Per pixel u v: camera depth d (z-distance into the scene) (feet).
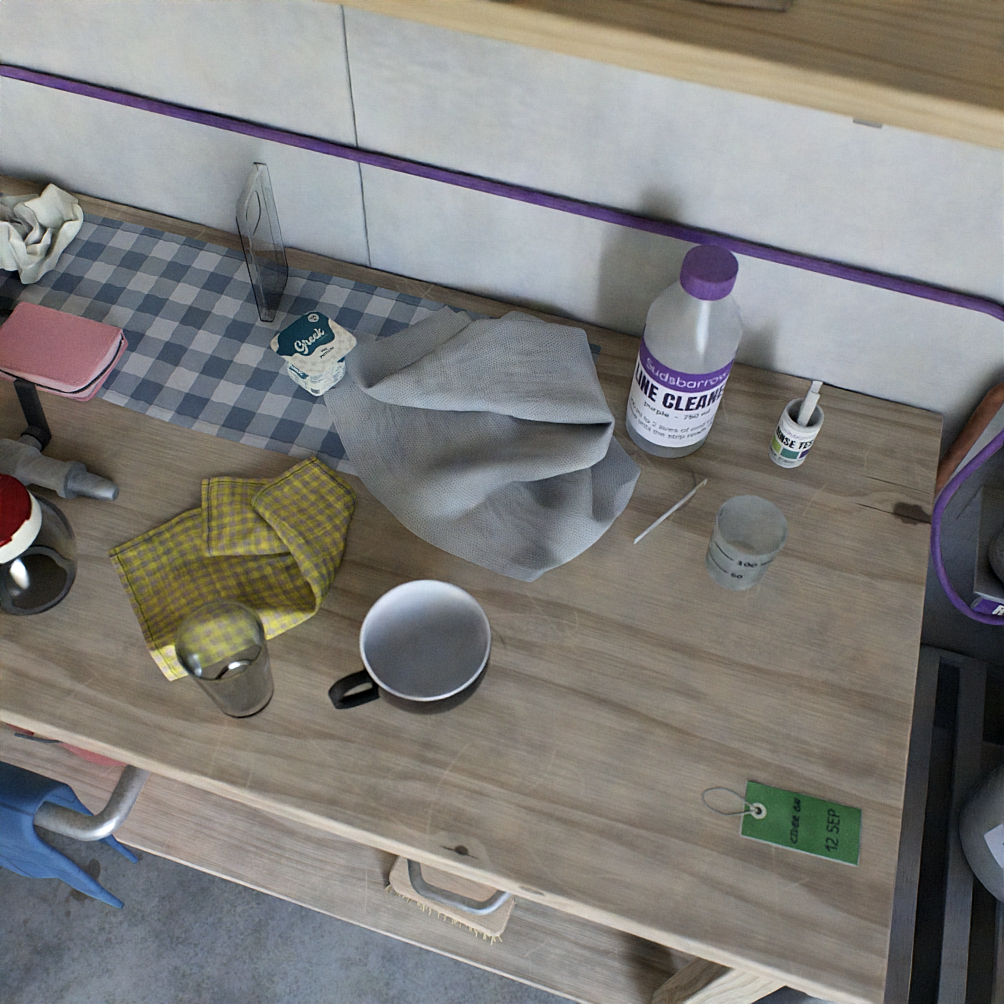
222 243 3.587
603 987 4.327
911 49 1.795
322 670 2.750
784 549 2.996
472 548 2.960
